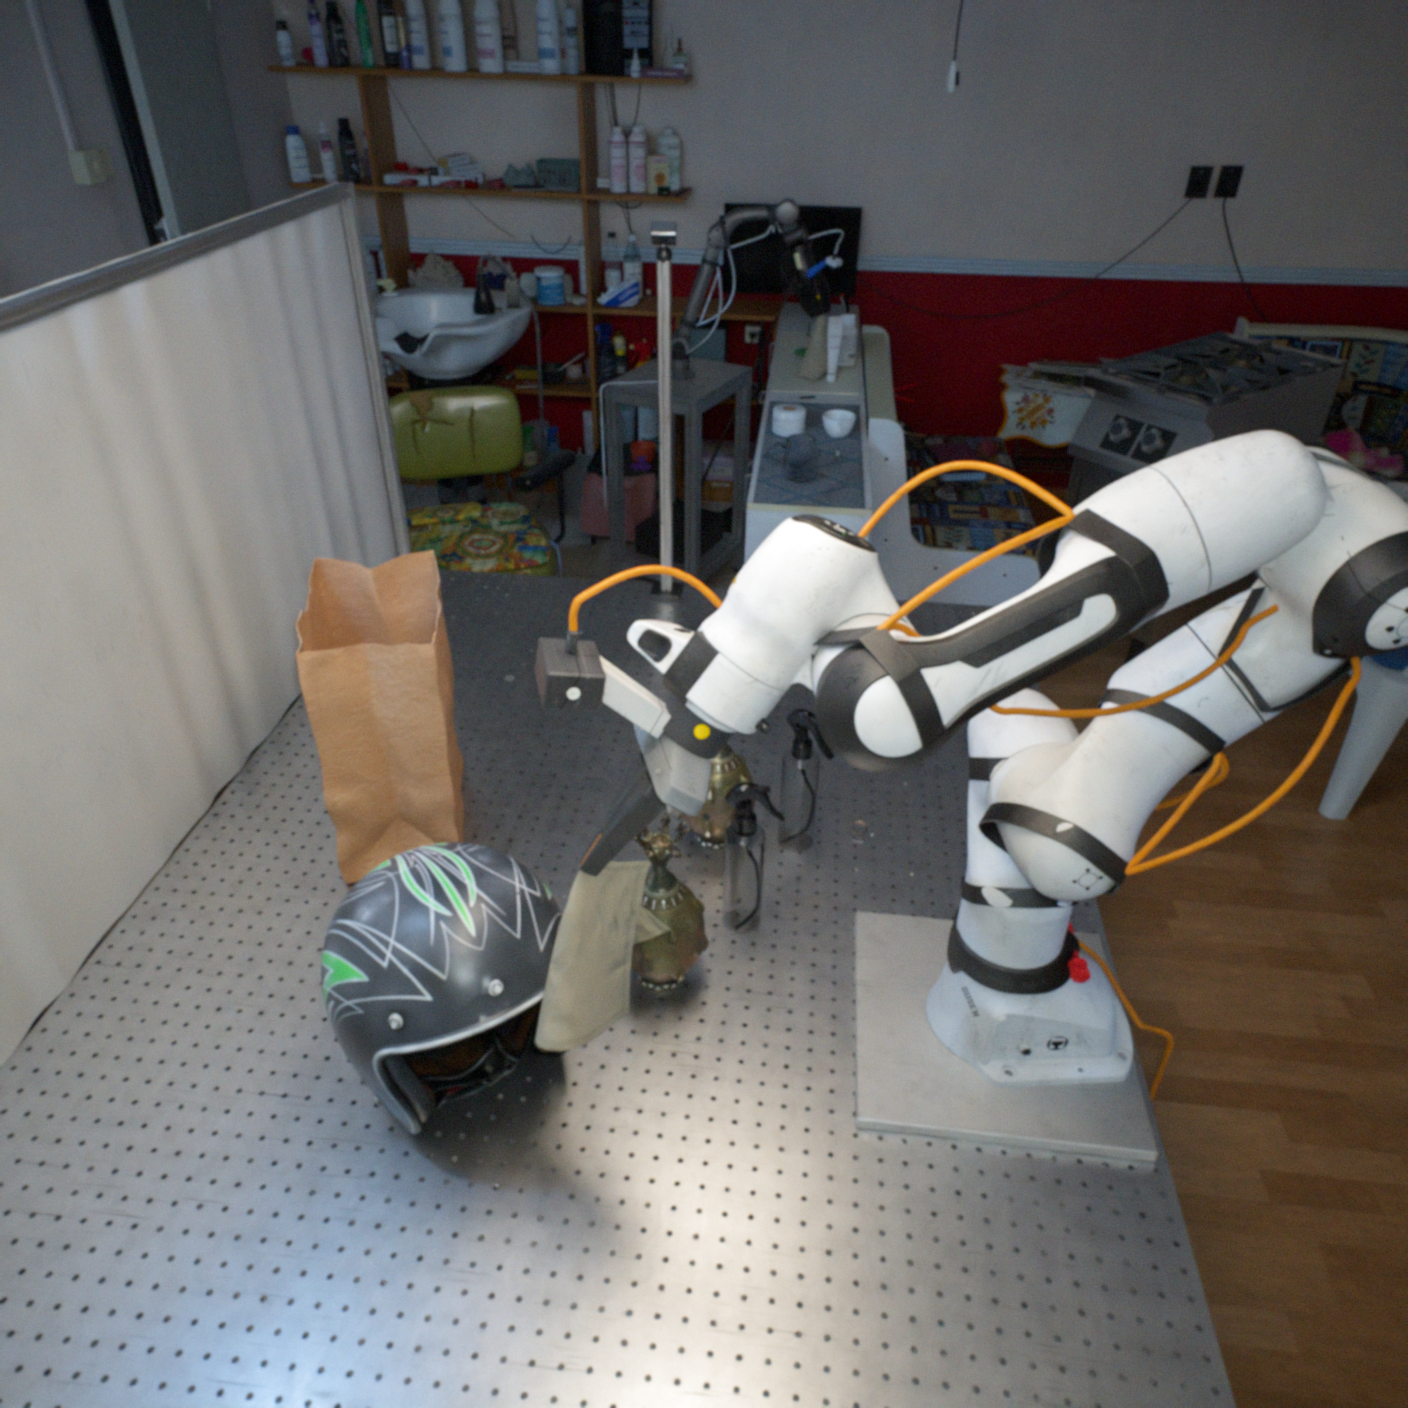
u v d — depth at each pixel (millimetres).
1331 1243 1901
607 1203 1048
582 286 4328
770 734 1716
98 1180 1063
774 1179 1071
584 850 1476
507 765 1635
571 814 1540
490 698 1790
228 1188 1056
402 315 3706
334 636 1491
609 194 3981
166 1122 1116
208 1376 916
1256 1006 2340
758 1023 1232
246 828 1504
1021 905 1066
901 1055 1180
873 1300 975
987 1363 933
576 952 964
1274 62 3786
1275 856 2751
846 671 765
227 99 3724
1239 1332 1772
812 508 2611
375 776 1343
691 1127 1119
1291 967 2436
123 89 3154
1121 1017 1218
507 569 2994
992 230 4157
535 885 1097
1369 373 4023
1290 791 2979
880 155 4055
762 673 836
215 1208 1039
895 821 1539
